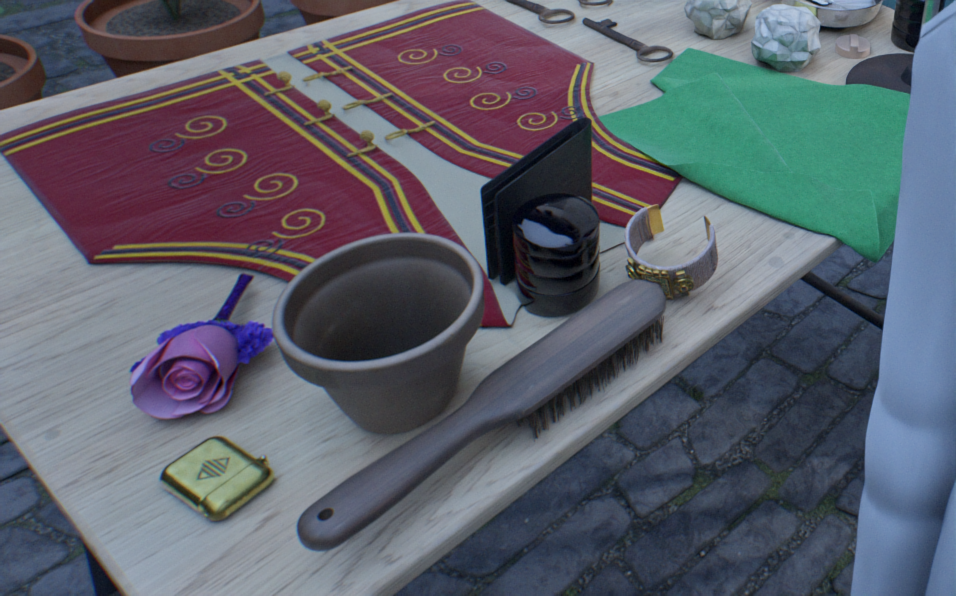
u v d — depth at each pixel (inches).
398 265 24.46
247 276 26.88
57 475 21.82
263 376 24.76
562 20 42.85
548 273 26.68
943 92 12.85
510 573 50.31
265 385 24.53
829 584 52.27
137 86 34.86
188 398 23.51
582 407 25.18
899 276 14.90
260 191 30.59
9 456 52.54
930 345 14.76
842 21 45.55
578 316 25.74
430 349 21.55
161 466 22.30
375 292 24.38
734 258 31.04
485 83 37.81
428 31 40.65
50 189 29.50
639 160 34.60
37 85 67.51
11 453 52.70
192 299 26.66
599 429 25.13
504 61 39.35
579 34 42.63
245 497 21.56
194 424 23.33
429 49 39.46
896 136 38.69
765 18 41.26
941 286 14.15
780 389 63.26
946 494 16.63
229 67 36.27
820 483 57.45
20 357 24.37
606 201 32.40
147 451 22.58
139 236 28.18
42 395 23.52
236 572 20.44
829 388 63.94
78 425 22.94
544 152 28.72
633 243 29.45
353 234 29.42
